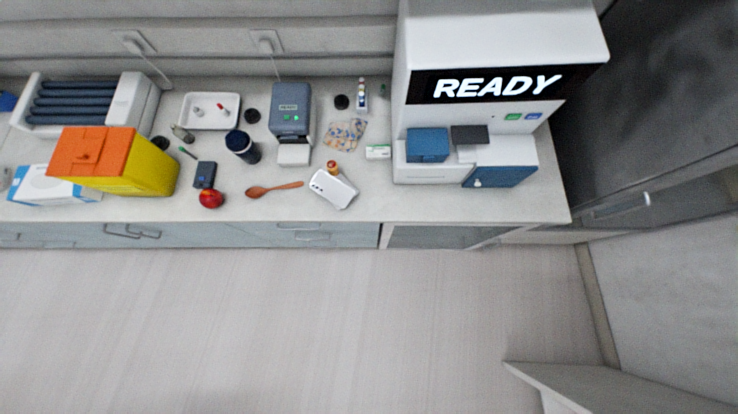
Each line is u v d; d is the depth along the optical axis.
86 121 0.954
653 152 0.692
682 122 0.629
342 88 1.058
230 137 0.848
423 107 0.680
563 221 0.862
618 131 0.786
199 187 0.929
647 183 0.708
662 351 1.218
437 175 0.840
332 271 1.711
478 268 1.684
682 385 1.137
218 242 1.491
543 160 0.929
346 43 0.902
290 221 0.903
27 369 1.609
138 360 1.601
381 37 0.879
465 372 1.516
